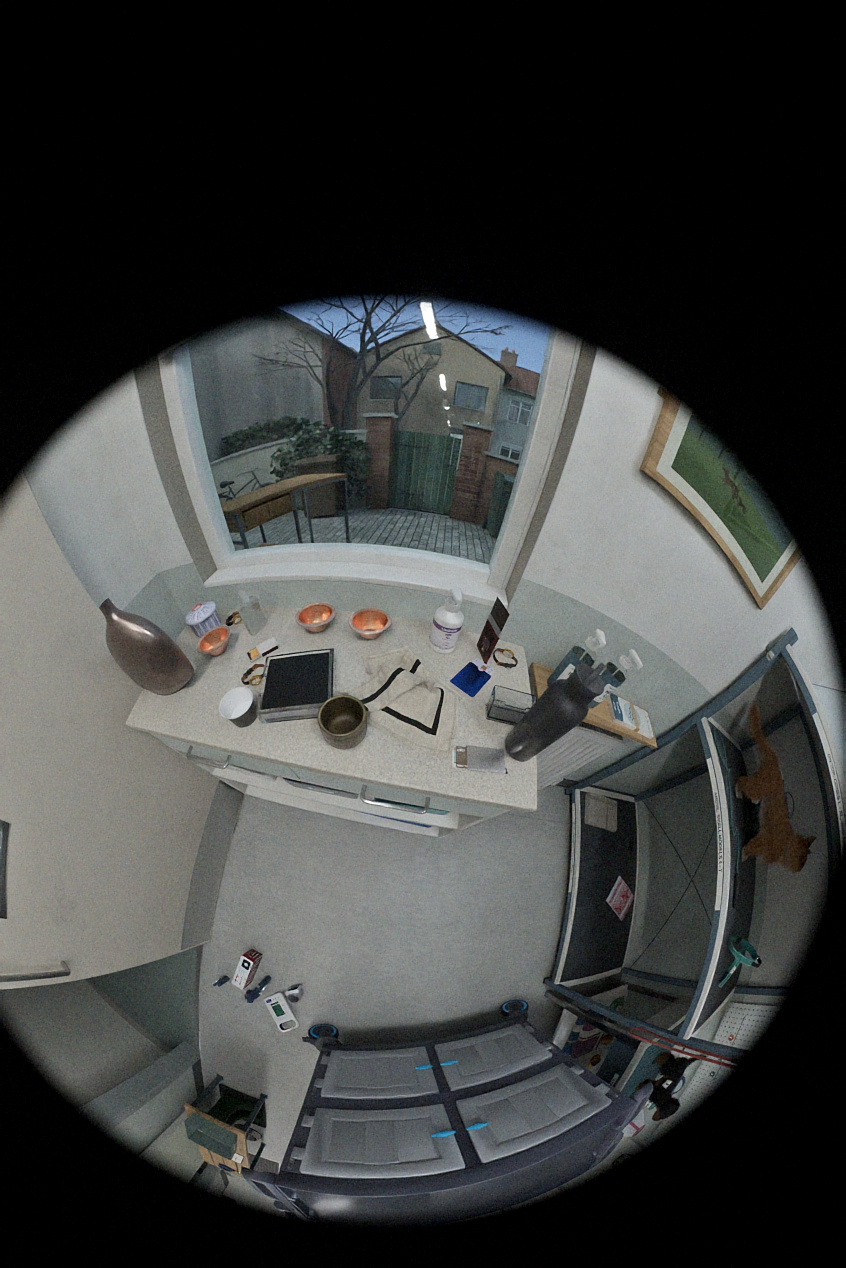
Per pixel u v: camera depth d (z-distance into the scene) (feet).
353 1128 0.654
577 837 3.724
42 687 0.660
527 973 3.166
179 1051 1.724
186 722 1.582
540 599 1.493
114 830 1.575
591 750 2.517
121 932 1.430
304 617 1.862
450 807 1.959
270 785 2.977
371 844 4.020
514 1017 2.397
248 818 4.079
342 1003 2.996
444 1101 1.020
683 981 1.096
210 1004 2.679
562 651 1.853
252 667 1.723
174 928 2.356
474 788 1.472
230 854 3.828
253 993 2.780
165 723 1.576
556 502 0.796
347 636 1.894
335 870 3.845
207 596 1.912
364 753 1.532
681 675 1.382
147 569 1.372
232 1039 2.408
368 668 1.726
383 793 1.944
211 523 1.345
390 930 3.520
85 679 1.078
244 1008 2.767
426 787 1.467
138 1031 1.694
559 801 4.356
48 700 0.746
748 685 0.700
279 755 1.510
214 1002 2.715
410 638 1.905
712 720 1.427
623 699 1.947
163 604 1.787
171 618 1.978
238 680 1.721
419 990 3.126
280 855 3.885
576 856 3.608
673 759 2.543
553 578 1.297
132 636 1.052
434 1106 0.948
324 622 1.758
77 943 0.787
